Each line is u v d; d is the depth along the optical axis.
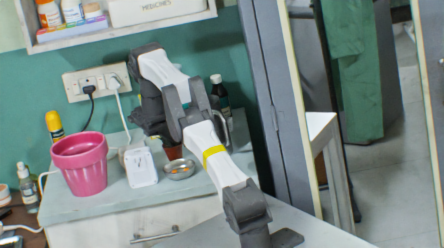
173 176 2.447
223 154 2.115
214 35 2.749
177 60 2.770
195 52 2.764
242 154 2.526
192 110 2.204
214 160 2.103
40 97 2.789
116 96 2.745
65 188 2.540
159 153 2.630
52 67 2.758
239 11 2.467
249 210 2.023
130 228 2.456
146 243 2.473
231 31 2.747
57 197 2.500
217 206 2.446
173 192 2.409
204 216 2.454
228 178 2.064
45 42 2.560
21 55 2.740
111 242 2.467
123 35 2.543
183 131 2.176
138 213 2.441
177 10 2.535
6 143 2.835
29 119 2.811
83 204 2.435
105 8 2.697
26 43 2.536
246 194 2.029
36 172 2.873
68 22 2.645
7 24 2.705
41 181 2.884
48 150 2.850
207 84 2.801
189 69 2.781
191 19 2.536
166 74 2.242
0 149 2.841
